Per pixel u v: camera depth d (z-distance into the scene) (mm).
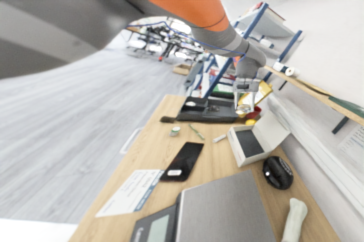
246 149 559
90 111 1170
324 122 628
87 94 1335
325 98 434
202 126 603
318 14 1073
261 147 610
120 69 2050
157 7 212
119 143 1011
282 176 468
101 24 158
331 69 735
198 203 303
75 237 221
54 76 1387
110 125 1120
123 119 1226
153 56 3253
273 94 1019
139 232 242
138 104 1487
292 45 1058
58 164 768
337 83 669
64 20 129
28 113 959
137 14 229
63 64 149
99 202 268
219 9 263
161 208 295
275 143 580
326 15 987
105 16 165
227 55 417
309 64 887
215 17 264
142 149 400
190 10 222
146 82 1992
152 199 303
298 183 512
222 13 279
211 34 302
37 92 1141
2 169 670
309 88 542
